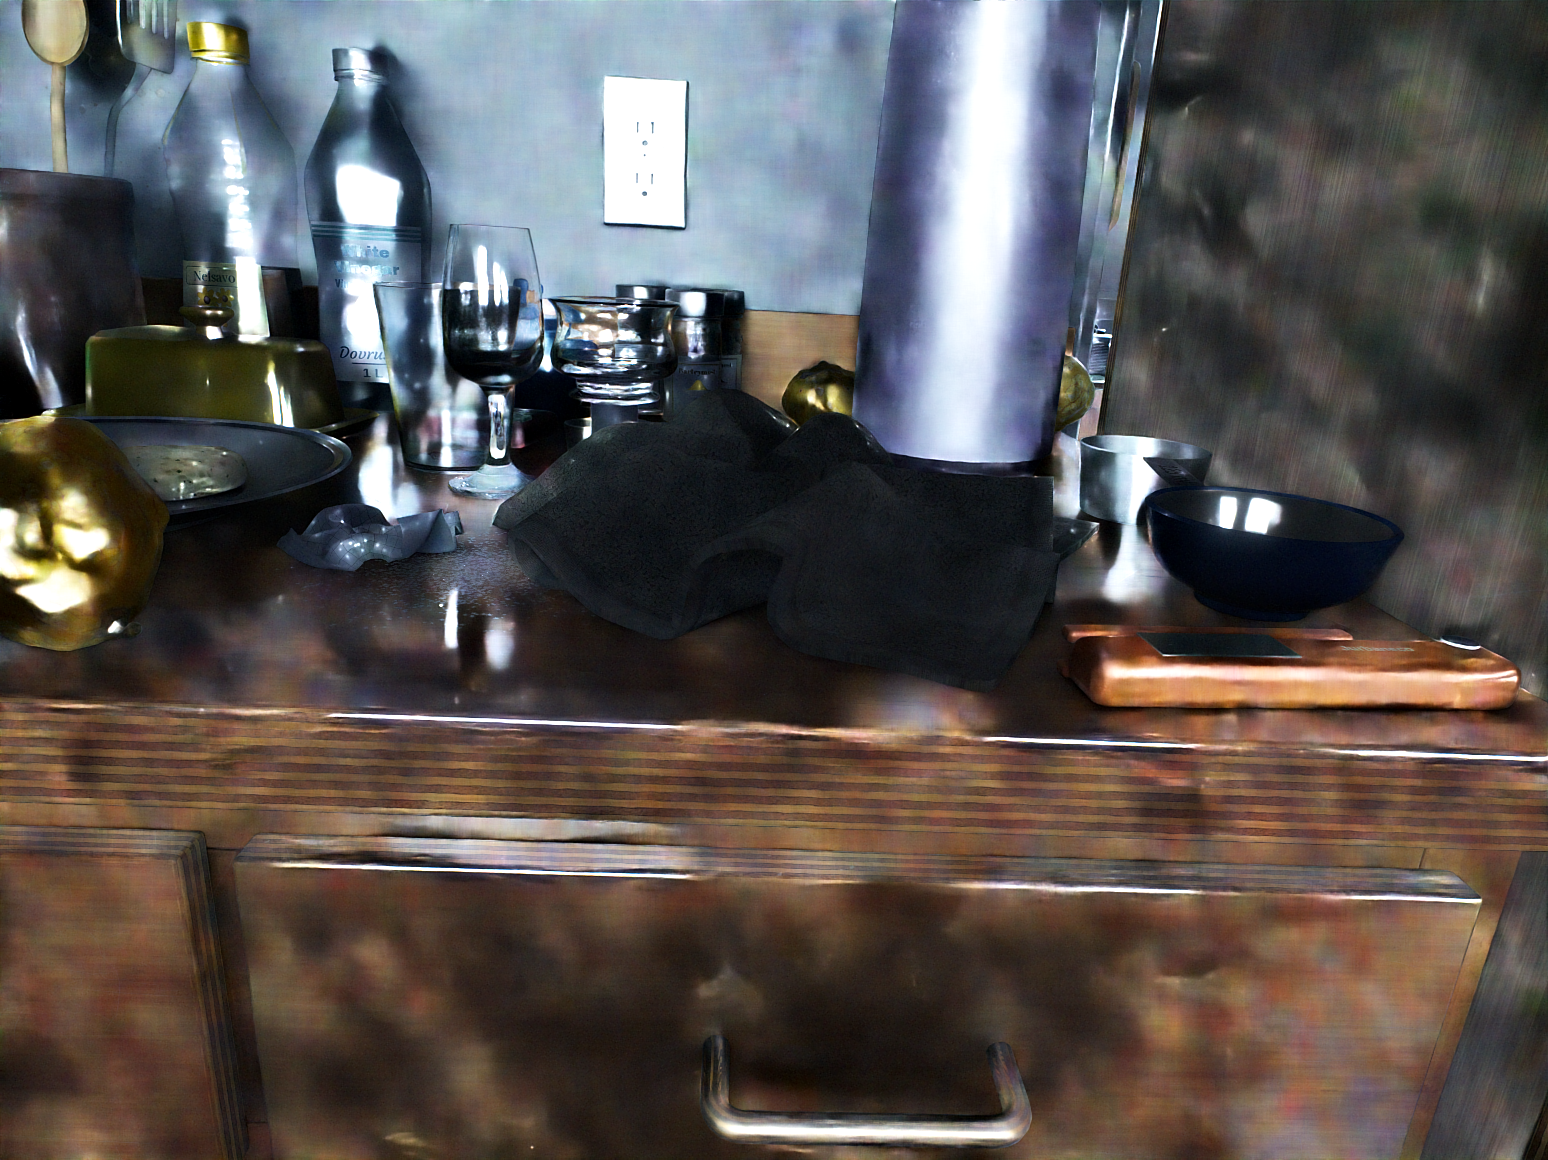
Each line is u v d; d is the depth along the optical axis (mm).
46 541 292
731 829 343
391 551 412
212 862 342
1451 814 313
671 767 300
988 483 482
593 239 849
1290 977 345
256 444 570
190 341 633
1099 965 342
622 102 812
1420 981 347
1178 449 599
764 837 344
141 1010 336
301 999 337
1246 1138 368
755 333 860
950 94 561
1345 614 429
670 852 337
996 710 316
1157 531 419
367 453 638
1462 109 436
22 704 288
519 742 296
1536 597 384
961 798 306
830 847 346
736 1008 343
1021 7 542
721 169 835
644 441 450
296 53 799
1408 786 309
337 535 412
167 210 833
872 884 329
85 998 334
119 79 802
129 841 326
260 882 322
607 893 327
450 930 330
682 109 815
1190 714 321
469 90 811
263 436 579
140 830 332
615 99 811
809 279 865
